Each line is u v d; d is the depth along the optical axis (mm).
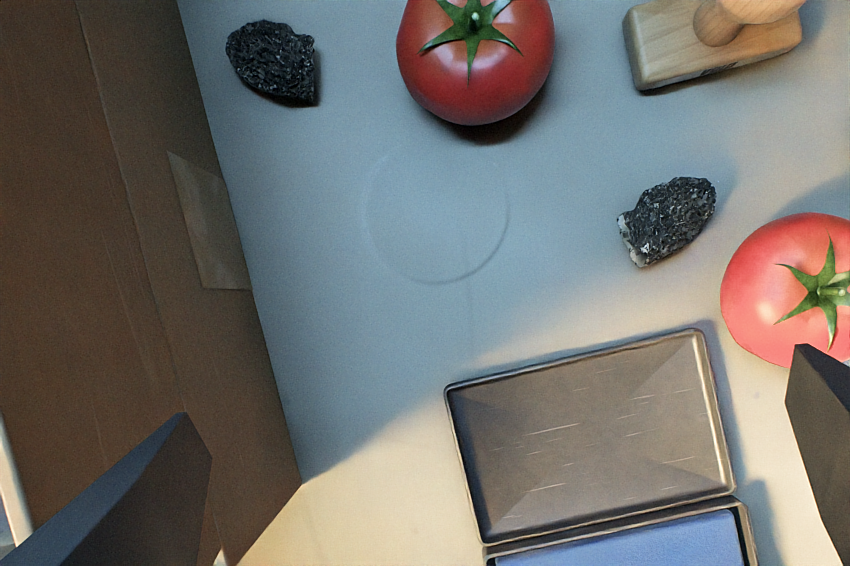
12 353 105
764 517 295
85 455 122
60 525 82
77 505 85
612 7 280
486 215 290
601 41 281
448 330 296
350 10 286
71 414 121
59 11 176
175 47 272
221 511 210
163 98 245
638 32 265
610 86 283
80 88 177
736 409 292
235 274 279
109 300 158
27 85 140
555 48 283
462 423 296
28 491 99
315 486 305
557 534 291
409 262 294
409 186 291
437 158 289
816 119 279
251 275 299
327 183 293
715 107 281
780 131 281
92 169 170
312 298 298
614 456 294
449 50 243
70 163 154
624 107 283
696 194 264
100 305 151
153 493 90
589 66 283
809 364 82
